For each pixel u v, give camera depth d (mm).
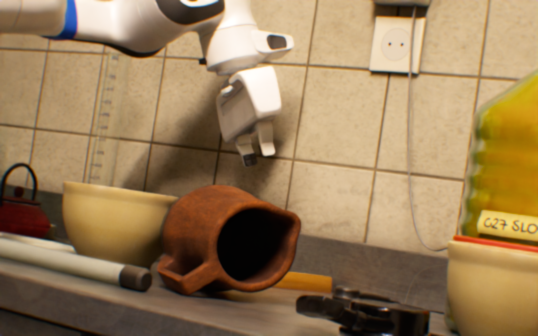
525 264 960
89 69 2078
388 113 1706
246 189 1844
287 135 1808
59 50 2130
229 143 1873
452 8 1660
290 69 1817
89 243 1439
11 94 2197
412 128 1679
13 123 2184
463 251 1001
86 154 2060
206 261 1300
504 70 1602
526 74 1582
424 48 1681
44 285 1198
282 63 1828
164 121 1959
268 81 1584
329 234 1744
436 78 1664
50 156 2114
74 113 2089
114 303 1137
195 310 1152
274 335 1038
